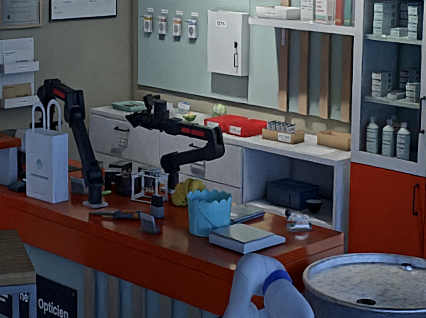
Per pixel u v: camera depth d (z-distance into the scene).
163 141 6.607
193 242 4.202
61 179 4.759
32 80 6.845
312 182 6.387
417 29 5.402
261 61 6.575
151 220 4.304
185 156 4.899
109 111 7.016
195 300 4.037
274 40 6.485
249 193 6.230
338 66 6.159
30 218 4.746
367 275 4.065
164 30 7.146
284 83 6.429
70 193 4.915
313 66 6.289
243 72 6.617
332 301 3.723
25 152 5.197
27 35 6.782
